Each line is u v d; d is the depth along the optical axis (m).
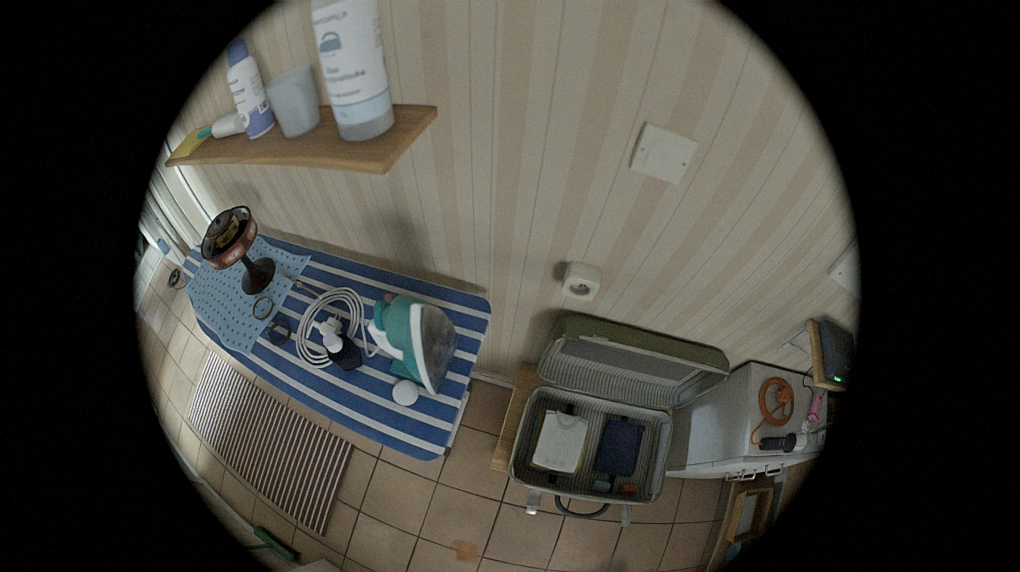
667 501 1.130
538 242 0.567
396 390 0.583
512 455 0.814
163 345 1.374
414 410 0.568
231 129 0.367
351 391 0.579
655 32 0.216
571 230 0.516
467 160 0.454
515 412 0.977
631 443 0.888
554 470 0.835
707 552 0.910
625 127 0.333
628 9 0.205
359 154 0.317
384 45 0.308
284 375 0.582
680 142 0.311
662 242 0.468
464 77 0.336
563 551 1.032
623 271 0.559
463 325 0.668
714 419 0.736
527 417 0.957
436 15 0.264
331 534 1.001
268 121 0.367
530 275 0.660
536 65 0.300
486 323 0.674
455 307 0.691
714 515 1.038
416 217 0.606
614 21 0.224
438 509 1.139
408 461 1.252
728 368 0.630
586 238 0.520
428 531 1.077
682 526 1.039
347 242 0.771
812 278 0.372
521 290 0.720
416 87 0.362
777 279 0.420
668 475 1.048
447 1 0.245
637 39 0.233
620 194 0.422
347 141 0.334
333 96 0.277
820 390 0.575
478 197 0.515
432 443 0.536
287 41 0.295
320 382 0.583
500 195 0.498
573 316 0.706
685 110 0.281
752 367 0.643
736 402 0.658
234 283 0.702
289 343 0.624
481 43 0.290
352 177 0.552
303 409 1.333
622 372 0.898
